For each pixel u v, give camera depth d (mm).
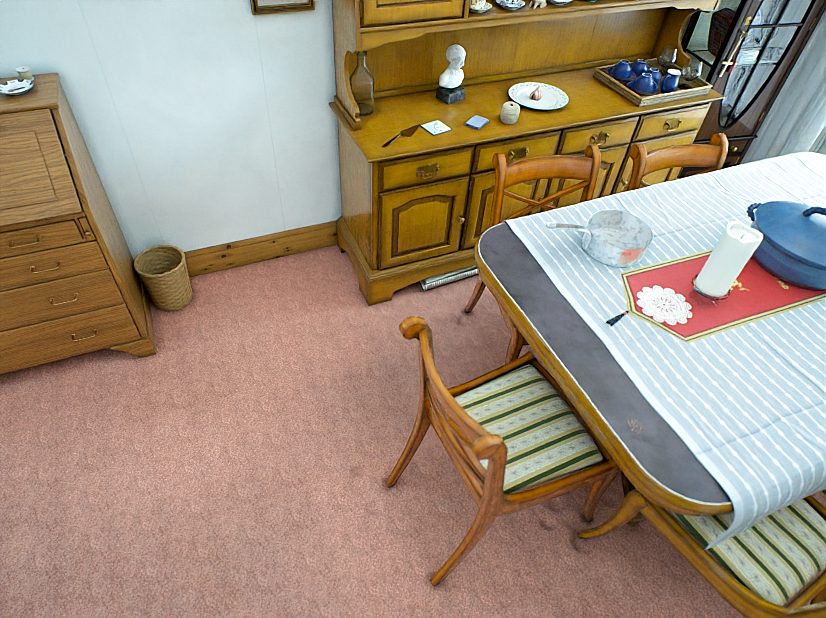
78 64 1905
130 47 1932
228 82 2143
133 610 1673
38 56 1844
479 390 1731
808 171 2170
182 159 2283
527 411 1678
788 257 1631
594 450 1611
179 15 1923
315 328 2497
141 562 1769
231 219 2574
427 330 1421
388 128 2222
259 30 2058
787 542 1437
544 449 1589
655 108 2467
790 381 1429
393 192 2226
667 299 1617
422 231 2436
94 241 1893
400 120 2273
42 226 1785
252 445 2076
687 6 2412
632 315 1568
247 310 2553
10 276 1858
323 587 1744
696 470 1238
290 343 2429
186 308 2543
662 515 1494
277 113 2308
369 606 1712
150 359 2331
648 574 1820
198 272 2686
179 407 2175
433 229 2455
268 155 2423
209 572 1758
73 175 1783
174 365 2315
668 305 1600
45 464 1983
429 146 2140
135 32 1907
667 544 1893
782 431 1320
